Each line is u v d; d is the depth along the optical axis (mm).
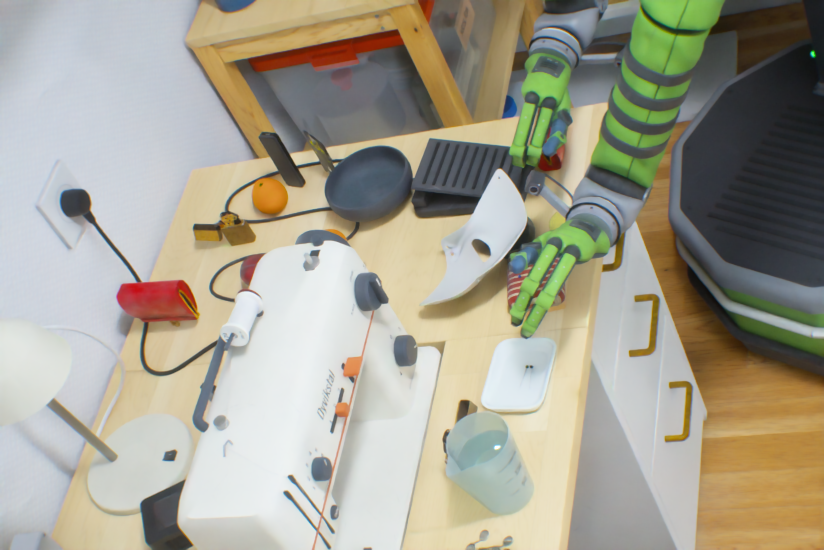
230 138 2248
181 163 2105
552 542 1436
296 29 2076
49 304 1780
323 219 1911
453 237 1758
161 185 2049
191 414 1758
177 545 1607
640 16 1478
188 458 1695
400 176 1883
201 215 2020
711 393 2407
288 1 2081
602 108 1847
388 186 1886
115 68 1970
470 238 1730
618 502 1957
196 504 1369
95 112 1915
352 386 1501
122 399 1824
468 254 1731
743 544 2195
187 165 2120
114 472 1712
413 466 1570
